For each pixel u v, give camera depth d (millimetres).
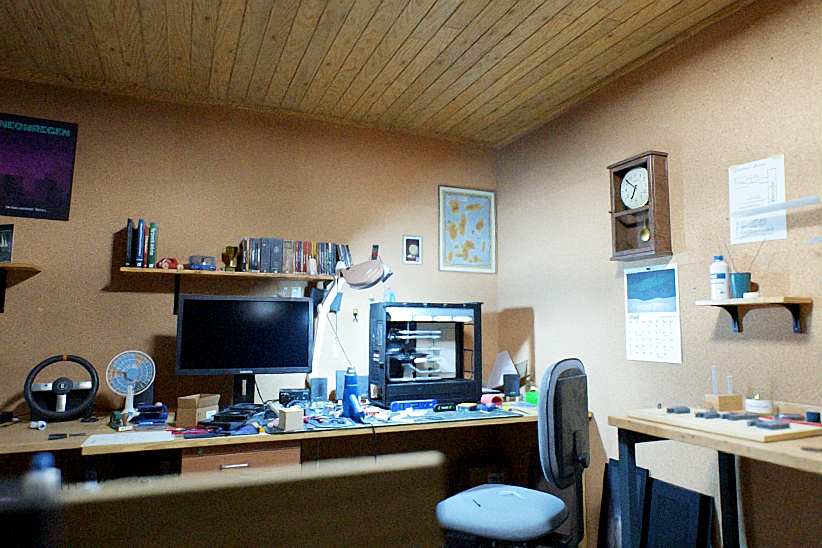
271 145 3133
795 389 1855
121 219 2794
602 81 2756
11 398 2541
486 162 3691
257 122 3115
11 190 2620
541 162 3246
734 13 2130
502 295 3571
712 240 2172
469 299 3536
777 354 1916
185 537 504
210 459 2068
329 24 2270
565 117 3058
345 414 2502
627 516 1795
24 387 2321
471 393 2946
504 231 3585
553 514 2043
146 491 496
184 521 505
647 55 2491
